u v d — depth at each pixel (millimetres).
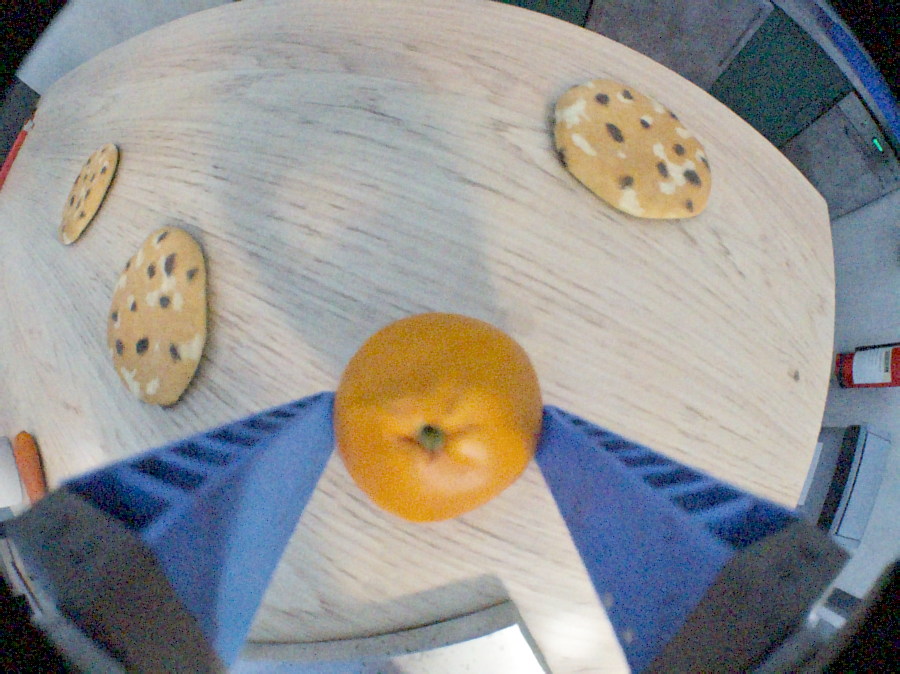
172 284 110
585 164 114
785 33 333
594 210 124
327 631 106
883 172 356
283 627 106
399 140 128
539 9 858
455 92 131
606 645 102
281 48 139
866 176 465
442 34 137
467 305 120
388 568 110
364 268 122
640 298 120
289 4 147
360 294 121
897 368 351
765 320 118
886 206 431
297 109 132
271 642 104
